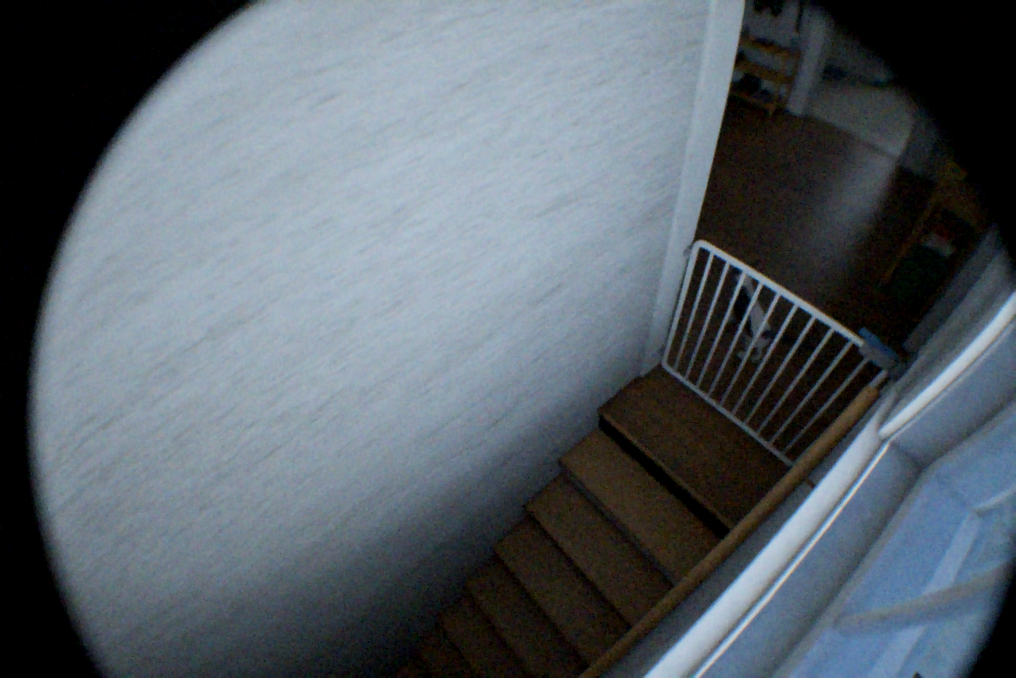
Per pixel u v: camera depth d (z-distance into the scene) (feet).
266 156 1.819
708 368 6.912
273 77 1.615
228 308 2.161
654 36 2.730
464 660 8.512
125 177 1.463
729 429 6.348
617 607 6.446
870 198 8.910
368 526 4.525
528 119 2.602
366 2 1.625
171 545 2.867
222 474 2.816
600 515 7.172
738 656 2.021
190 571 3.157
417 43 1.896
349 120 1.954
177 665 3.775
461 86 2.191
